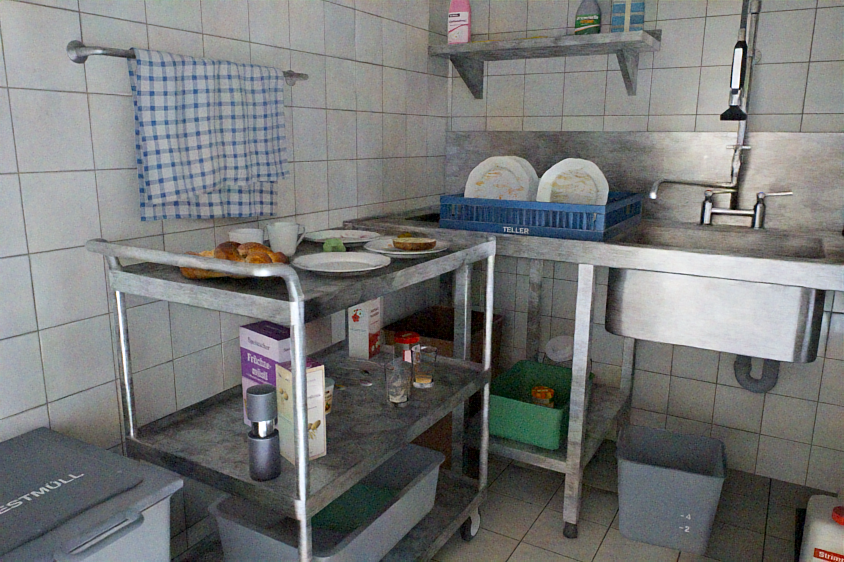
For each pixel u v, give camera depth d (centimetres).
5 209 118.7
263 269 98.9
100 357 138.8
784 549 184.4
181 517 163.7
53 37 122.5
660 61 216.6
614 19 204.7
